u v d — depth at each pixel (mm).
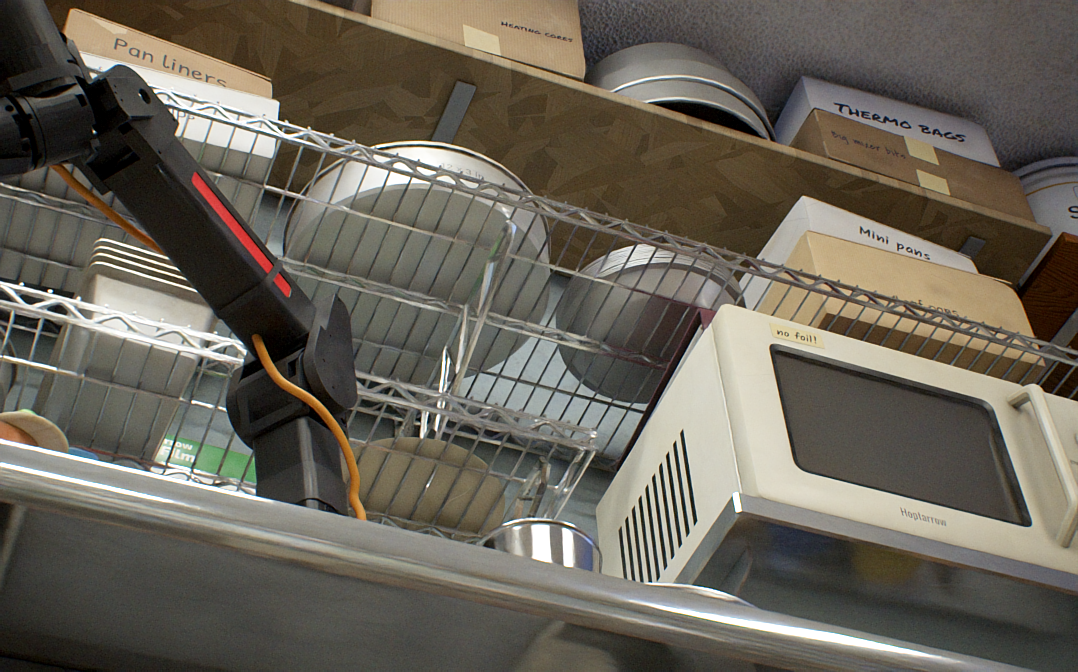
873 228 2318
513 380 2136
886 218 2451
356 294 2042
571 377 2338
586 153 2348
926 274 2239
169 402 1658
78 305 1561
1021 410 1923
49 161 1228
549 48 2318
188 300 1657
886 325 2124
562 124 2315
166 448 1870
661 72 2376
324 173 2013
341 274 2009
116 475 887
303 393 1323
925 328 2149
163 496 888
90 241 1969
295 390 1324
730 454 1736
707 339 1866
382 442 1709
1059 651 1763
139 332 1565
